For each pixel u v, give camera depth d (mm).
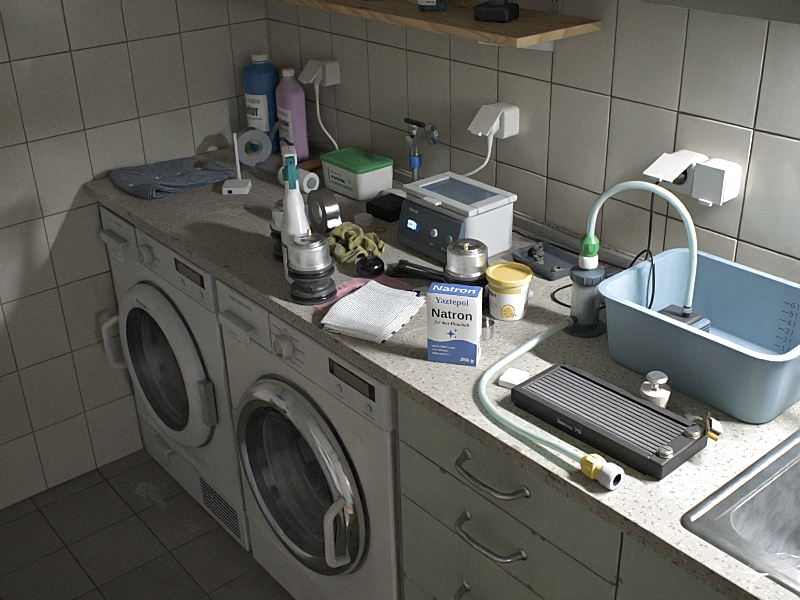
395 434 1681
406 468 1658
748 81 1544
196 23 2506
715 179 1597
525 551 1453
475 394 1476
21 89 2270
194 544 2472
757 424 1379
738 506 1215
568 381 1452
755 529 1273
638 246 1839
